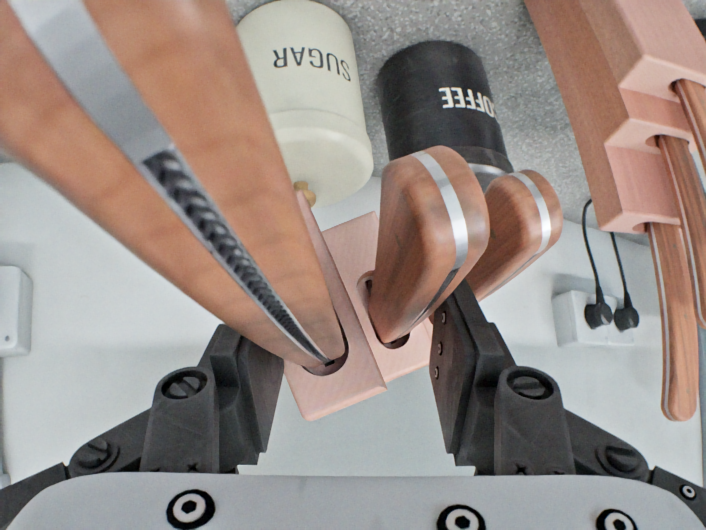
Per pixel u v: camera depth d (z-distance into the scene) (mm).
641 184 200
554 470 58
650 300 736
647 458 700
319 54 245
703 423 784
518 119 396
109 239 419
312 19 246
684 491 61
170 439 68
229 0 240
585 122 213
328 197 317
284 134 240
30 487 71
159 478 53
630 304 595
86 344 408
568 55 207
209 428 70
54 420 393
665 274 208
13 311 345
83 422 403
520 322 597
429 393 536
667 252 206
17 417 380
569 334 596
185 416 73
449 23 270
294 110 237
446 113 288
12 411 379
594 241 681
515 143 443
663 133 180
